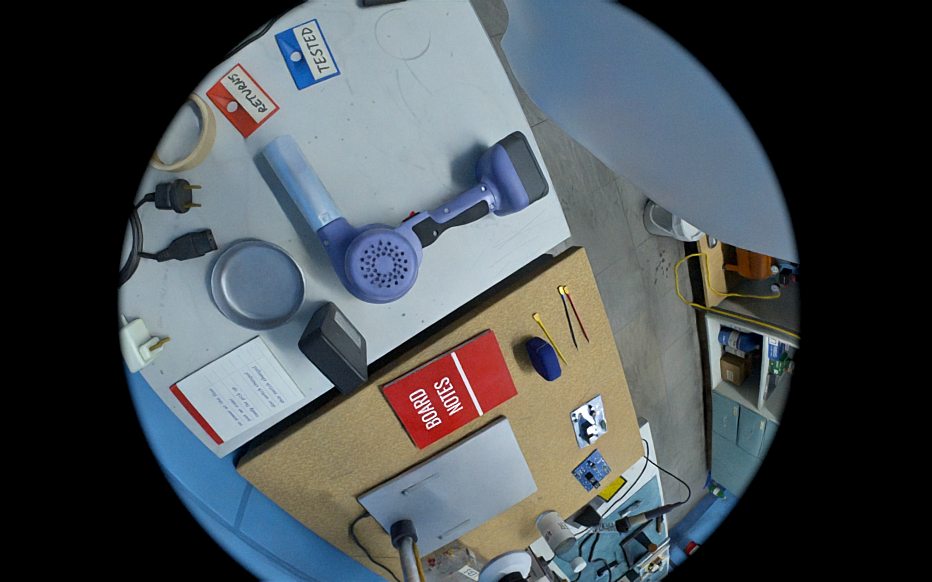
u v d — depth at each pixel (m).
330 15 0.277
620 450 0.604
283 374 0.356
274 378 0.354
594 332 0.491
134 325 0.271
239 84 0.267
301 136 0.305
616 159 0.056
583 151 1.343
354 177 0.333
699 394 2.190
